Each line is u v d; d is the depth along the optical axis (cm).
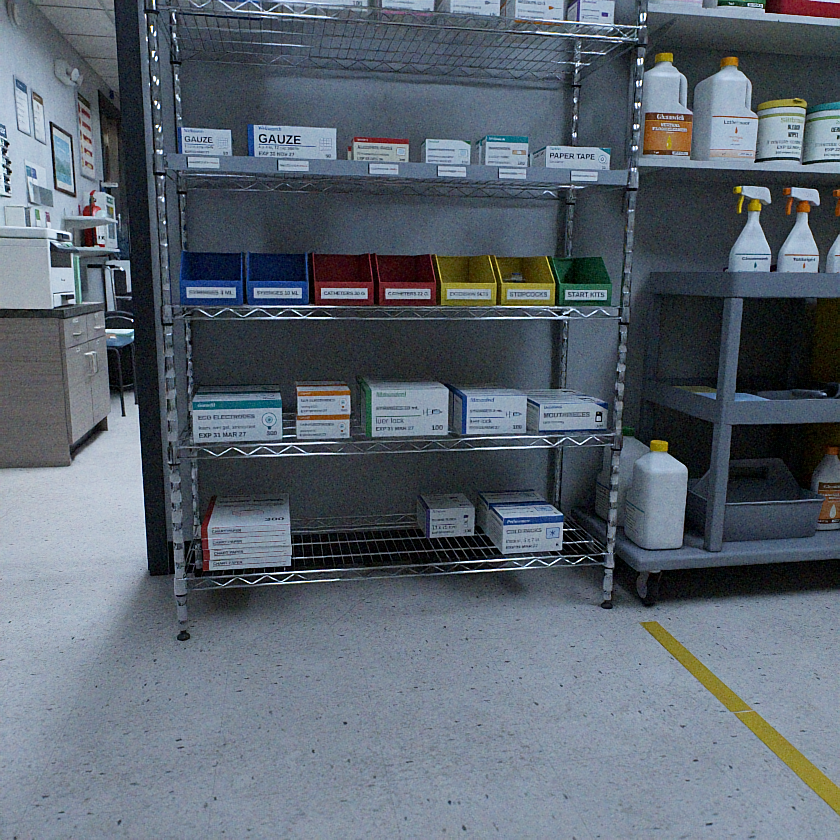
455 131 220.2
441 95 217.6
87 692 163.8
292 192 213.0
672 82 203.6
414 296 184.2
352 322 225.0
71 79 548.9
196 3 168.0
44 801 130.0
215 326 218.1
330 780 136.2
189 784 134.7
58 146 534.9
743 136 209.8
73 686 166.1
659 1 197.6
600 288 192.4
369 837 122.5
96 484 323.3
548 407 197.8
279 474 229.5
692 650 185.0
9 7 439.5
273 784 135.0
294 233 217.3
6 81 434.9
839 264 201.8
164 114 205.4
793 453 260.7
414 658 179.7
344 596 213.8
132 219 207.5
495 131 222.2
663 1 197.7
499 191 223.6
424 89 216.4
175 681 168.5
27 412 345.1
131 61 200.3
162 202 168.1
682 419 250.6
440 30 186.3
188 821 125.7
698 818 127.6
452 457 238.5
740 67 232.1
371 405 189.6
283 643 186.3
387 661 178.2
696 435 252.7
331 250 220.0
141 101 202.5
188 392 216.3
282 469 229.4
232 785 134.6
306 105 211.5
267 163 170.2
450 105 218.6
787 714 158.3
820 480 221.7
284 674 172.0
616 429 198.4
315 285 179.6
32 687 165.5
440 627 195.6
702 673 174.2
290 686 167.0
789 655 183.0
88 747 144.9
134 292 211.1
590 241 233.7
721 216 239.9
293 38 207.7
